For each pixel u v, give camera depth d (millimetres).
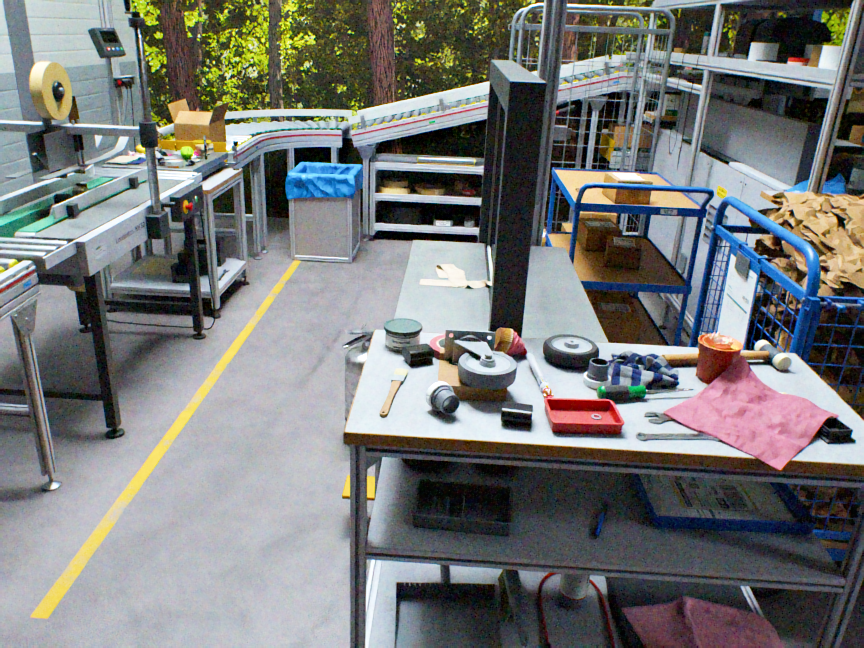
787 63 3037
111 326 3922
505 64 2277
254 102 5887
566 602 1726
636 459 1267
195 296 3720
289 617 2046
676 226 4402
